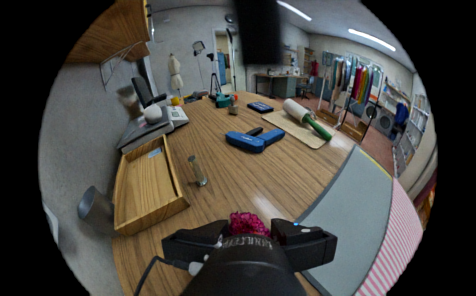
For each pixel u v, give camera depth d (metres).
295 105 0.385
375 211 0.138
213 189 0.237
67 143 0.081
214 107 0.573
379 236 0.094
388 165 1.157
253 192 0.227
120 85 0.482
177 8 0.904
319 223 0.163
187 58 1.954
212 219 0.192
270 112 0.488
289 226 0.117
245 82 3.221
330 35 1.965
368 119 2.341
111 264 0.098
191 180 0.255
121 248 0.126
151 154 0.321
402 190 0.125
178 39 1.537
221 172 0.267
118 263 0.098
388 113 1.499
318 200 0.194
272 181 0.241
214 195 0.227
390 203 0.129
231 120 0.447
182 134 0.403
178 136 0.396
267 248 0.054
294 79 3.050
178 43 1.606
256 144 0.292
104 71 0.245
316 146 0.306
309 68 3.611
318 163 0.265
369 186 0.187
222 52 4.409
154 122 0.365
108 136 0.325
